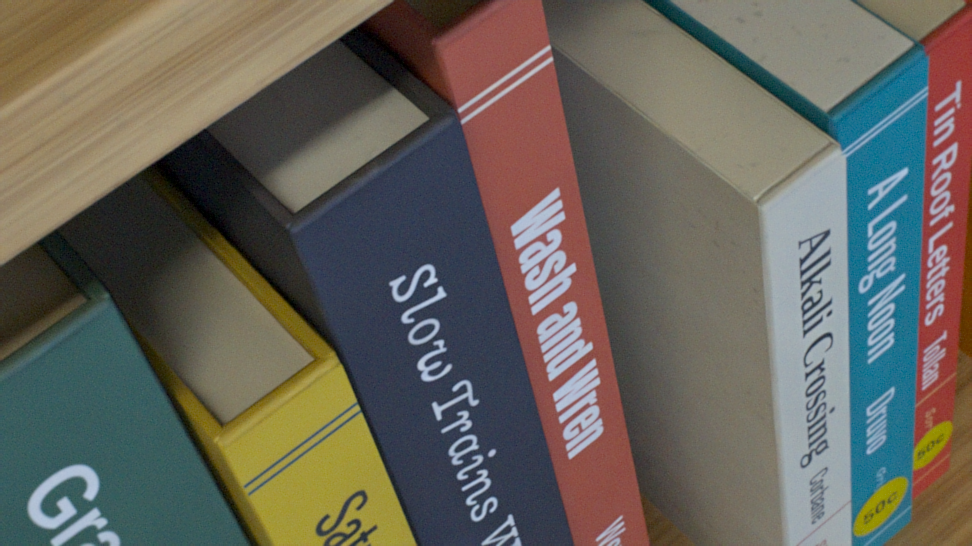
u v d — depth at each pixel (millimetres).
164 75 182
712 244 347
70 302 245
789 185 322
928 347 422
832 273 350
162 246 289
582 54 349
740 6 346
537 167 283
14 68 175
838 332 367
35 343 238
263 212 255
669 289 380
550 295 307
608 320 424
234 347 274
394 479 303
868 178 345
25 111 173
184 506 277
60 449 251
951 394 448
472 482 319
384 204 258
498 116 269
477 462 316
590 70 347
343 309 266
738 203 326
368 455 285
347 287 264
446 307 282
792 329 353
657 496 479
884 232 363
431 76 262
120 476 263
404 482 305
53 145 178
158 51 180
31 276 249
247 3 183
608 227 387
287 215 251
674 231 359
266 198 253
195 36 182
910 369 412
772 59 337
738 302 354
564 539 354
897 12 346
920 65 332
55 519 259
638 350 420
